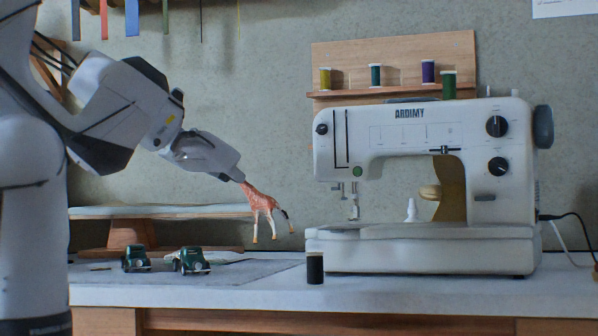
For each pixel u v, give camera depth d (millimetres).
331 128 1518
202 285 1409
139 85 1223
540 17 1825
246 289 1348
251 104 2043
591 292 1206
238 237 2054
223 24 2067
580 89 1800
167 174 2116
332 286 1353
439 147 1449
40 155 965
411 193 1917
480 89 1868
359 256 1456
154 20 2127
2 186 958
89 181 2189
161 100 1252
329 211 1980
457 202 1619
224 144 1327
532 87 1832
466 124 1432
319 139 1526
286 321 1360
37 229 1016
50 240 1035
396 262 1433
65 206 1048
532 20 1832
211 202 2077
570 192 1807
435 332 1283
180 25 2104
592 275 1313
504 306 1216
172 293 1387
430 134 1454
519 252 1361
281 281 1436
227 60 2063
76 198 2201
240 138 2052
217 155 1321
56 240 1044
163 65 2119
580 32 1800
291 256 1867
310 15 1995
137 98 1223
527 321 1219
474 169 1428
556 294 1198
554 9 1816
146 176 2135
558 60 1814
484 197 1402
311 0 1994
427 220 1906
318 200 1989
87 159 1208
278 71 2021
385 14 1936
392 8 1931
